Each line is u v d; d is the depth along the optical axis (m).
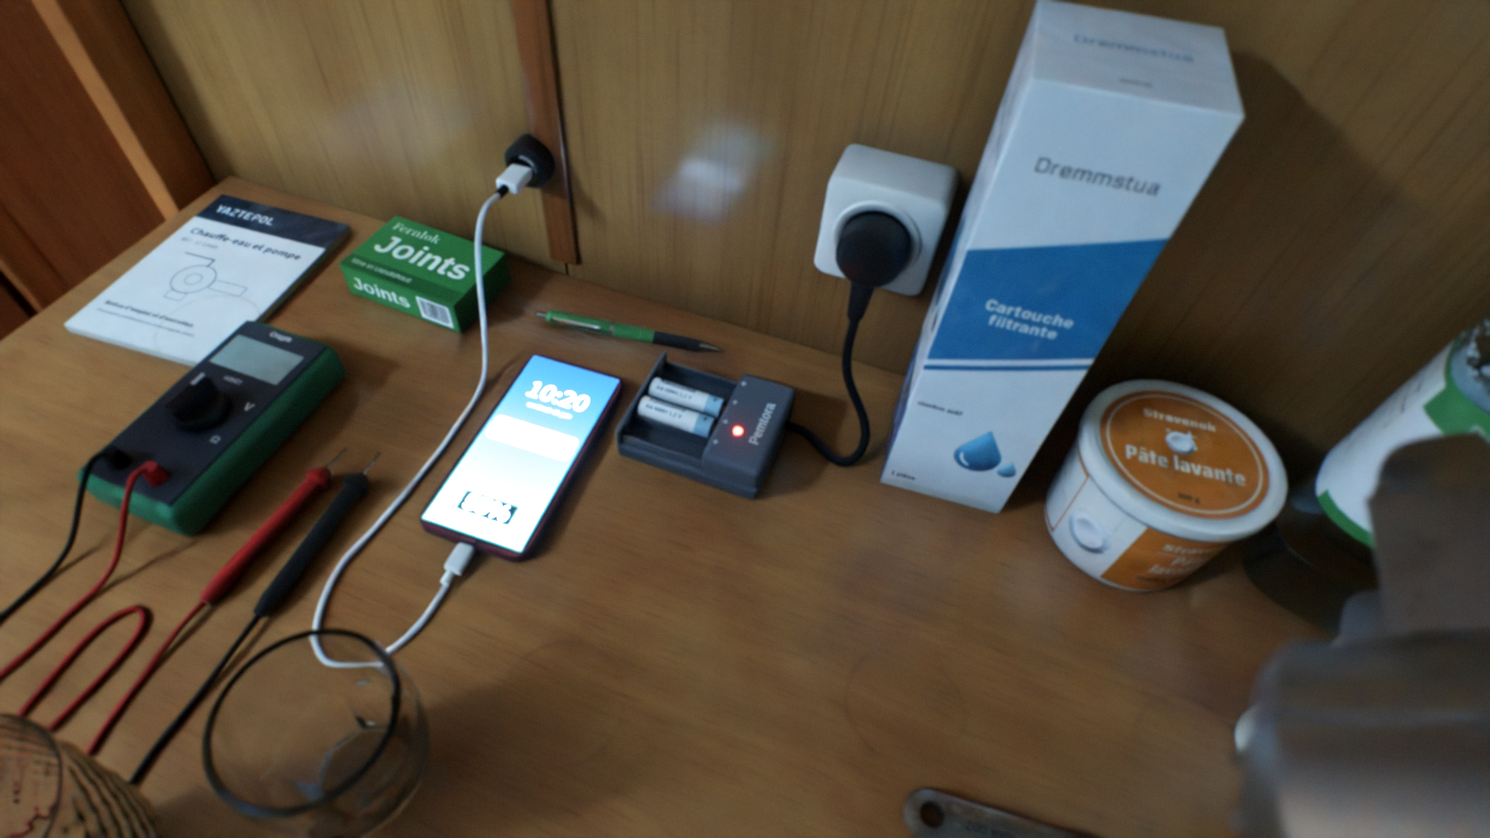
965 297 0.366
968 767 0.385
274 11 0.519
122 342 0.534
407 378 0.530
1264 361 0.441
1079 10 0.323
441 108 0.528
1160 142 0.288
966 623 0.433
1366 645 0.122
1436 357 0.363
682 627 0.425
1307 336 0.421
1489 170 0.337
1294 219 0.380
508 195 0.564
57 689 0.392
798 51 0.410
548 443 0.488
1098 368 0.486
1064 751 0.392
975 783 0.381
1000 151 0.316
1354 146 0.349
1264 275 0.406
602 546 0.455
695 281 0.559
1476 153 0.334
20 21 1.197
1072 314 0.355
